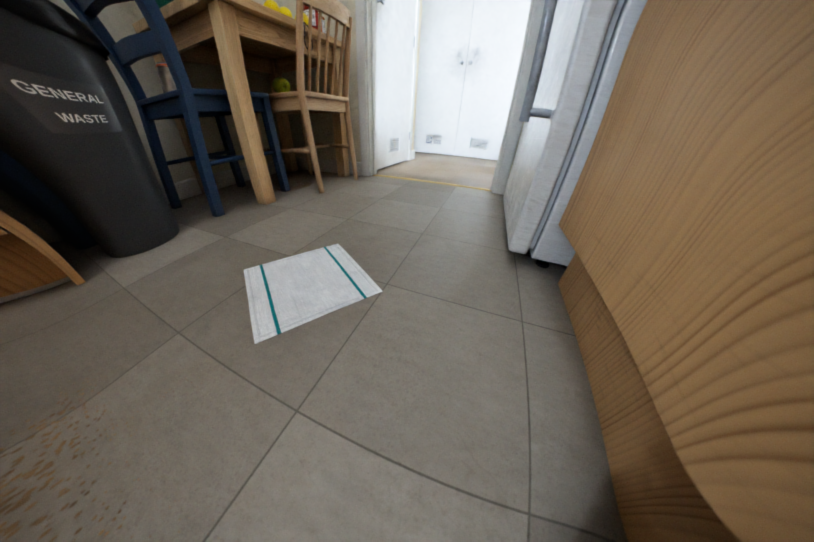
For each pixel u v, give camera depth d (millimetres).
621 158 254
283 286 469
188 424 233
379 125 1479
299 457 222
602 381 274
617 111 273
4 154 418
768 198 97
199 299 422
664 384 133
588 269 290
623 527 163
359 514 183
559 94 356
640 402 201
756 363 87
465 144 2615
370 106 1228
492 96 2234
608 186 277
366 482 207
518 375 316
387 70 1368
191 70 859
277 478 203
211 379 287
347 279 499
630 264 207
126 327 343
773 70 109
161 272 491
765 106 107
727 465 87
